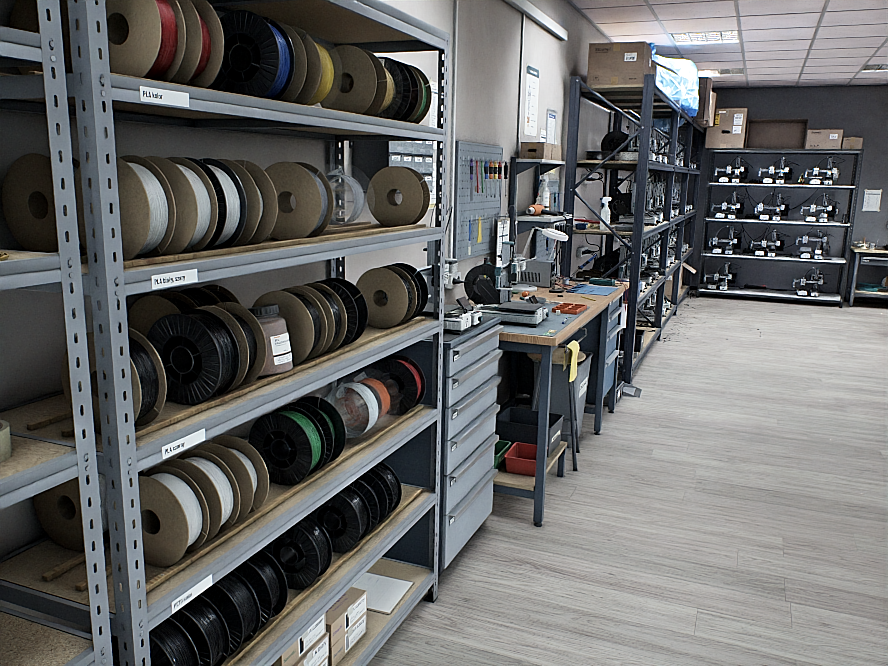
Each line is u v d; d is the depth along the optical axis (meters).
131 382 1.388
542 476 3.455
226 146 2.186
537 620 2.772
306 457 1.980
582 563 3.189
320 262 2.726
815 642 2.676
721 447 4.610
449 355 2.778
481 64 4.024
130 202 1.373
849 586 3.053
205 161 1.635
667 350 7.188
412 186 2.456
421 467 2.910
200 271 1.472
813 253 10.476
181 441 1.465
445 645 2.614
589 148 6.711
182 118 1.982
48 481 1.191
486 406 3.240
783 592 2.998
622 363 6.054
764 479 4.129
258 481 1.809
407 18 2.179
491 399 3.296
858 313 9.461
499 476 3.601
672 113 7.155
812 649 2.636
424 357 2.815
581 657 2.564
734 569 3.167
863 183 10.090
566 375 4.413
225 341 1.625
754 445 4.657
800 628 2.758
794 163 9.915
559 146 4.931
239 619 1.760
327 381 1.966
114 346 1.287
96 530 1.292
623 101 6.420
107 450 1.332
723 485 4.036
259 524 1.800
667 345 7.404
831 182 9.633
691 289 11.169
